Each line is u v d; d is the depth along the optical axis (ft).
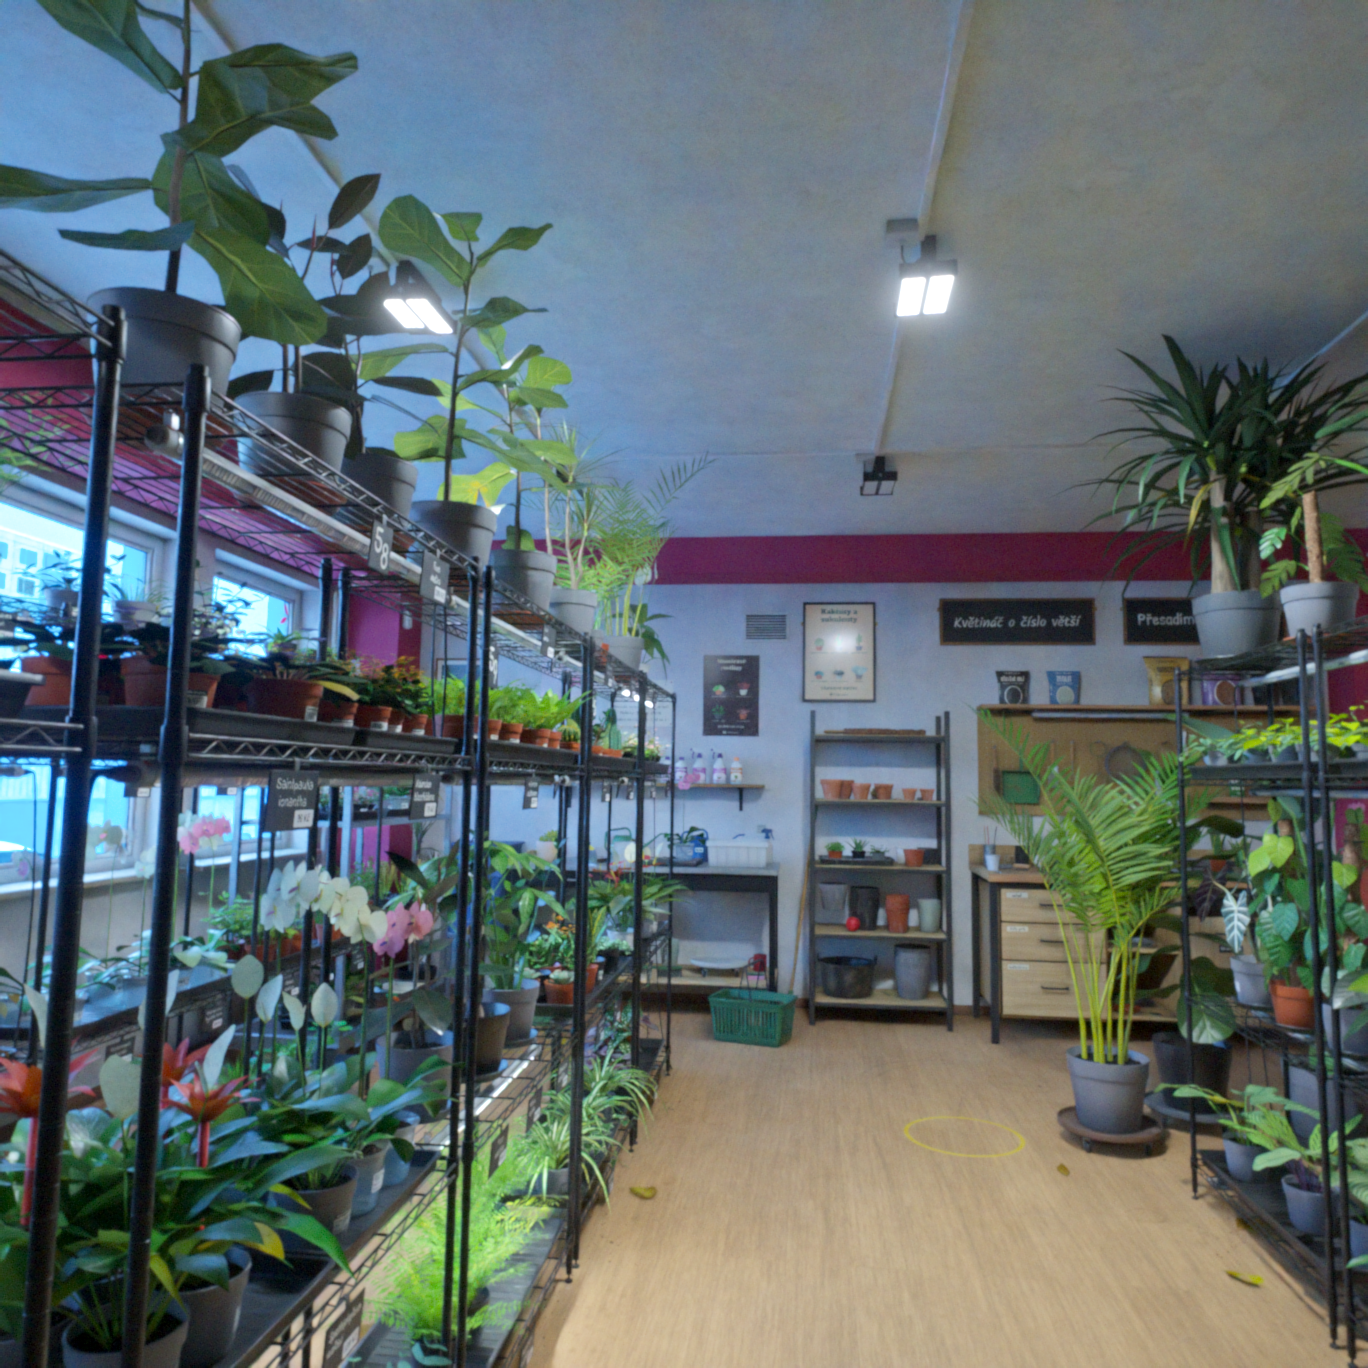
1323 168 8.084
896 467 15.860
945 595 20.965
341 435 5.168
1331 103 7.319
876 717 20.877
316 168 8.210
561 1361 7.896
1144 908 12.885
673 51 6.904
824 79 7.155
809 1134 13.101
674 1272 9.358
